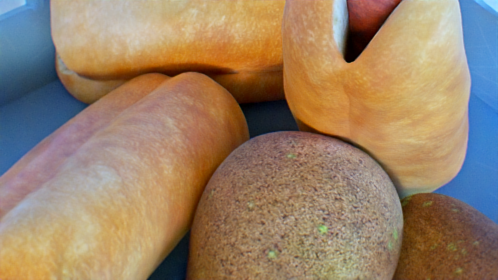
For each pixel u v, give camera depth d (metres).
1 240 0.344
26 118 0.492
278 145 0.393
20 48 0.489
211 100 0.439
